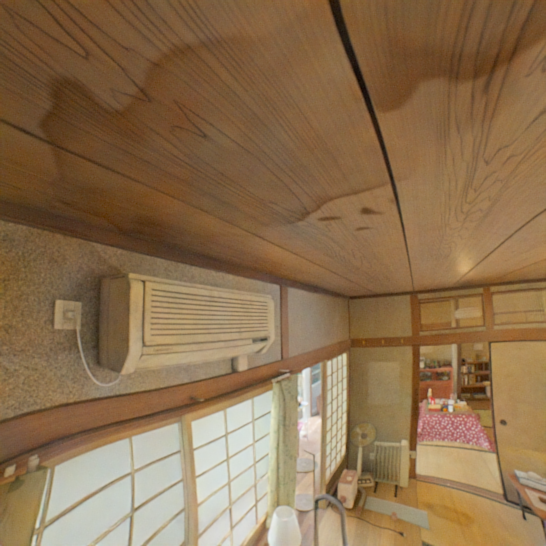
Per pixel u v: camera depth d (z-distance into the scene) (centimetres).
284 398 143.7
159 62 23.8
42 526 55.1
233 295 105.0
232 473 118.4
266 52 23.8
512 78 24.9
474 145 37.2
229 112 33.6
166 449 92.0
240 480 122.6
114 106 29.2
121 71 24.2
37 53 21.7
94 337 71.7
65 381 60.9
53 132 31.9
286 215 72.6
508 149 37.1
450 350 552.3
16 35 20.4
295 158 45.7
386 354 308.2
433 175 48.7
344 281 202.9
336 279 191.6
